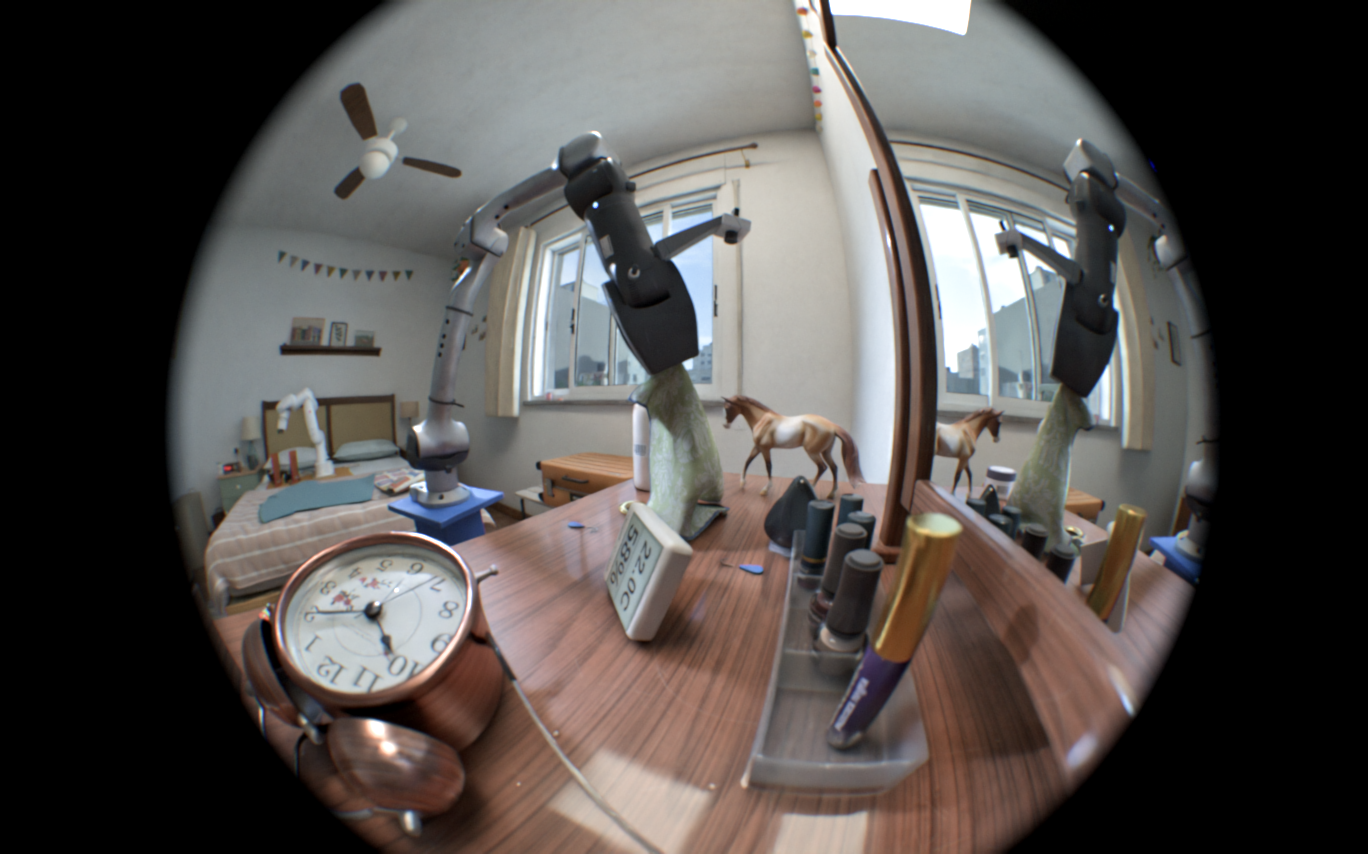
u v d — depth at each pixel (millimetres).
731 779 60
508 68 465
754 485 501
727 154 1207
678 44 529
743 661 132
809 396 1202
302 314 828
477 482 2307
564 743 70
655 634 148
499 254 362
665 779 60
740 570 234
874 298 642
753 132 1121
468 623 77
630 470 1143
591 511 361
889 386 557
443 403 373
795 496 251
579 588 196
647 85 781
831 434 389
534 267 1809
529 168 1279
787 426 418
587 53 519
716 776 61
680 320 304
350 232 994
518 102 710
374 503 724
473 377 2210
